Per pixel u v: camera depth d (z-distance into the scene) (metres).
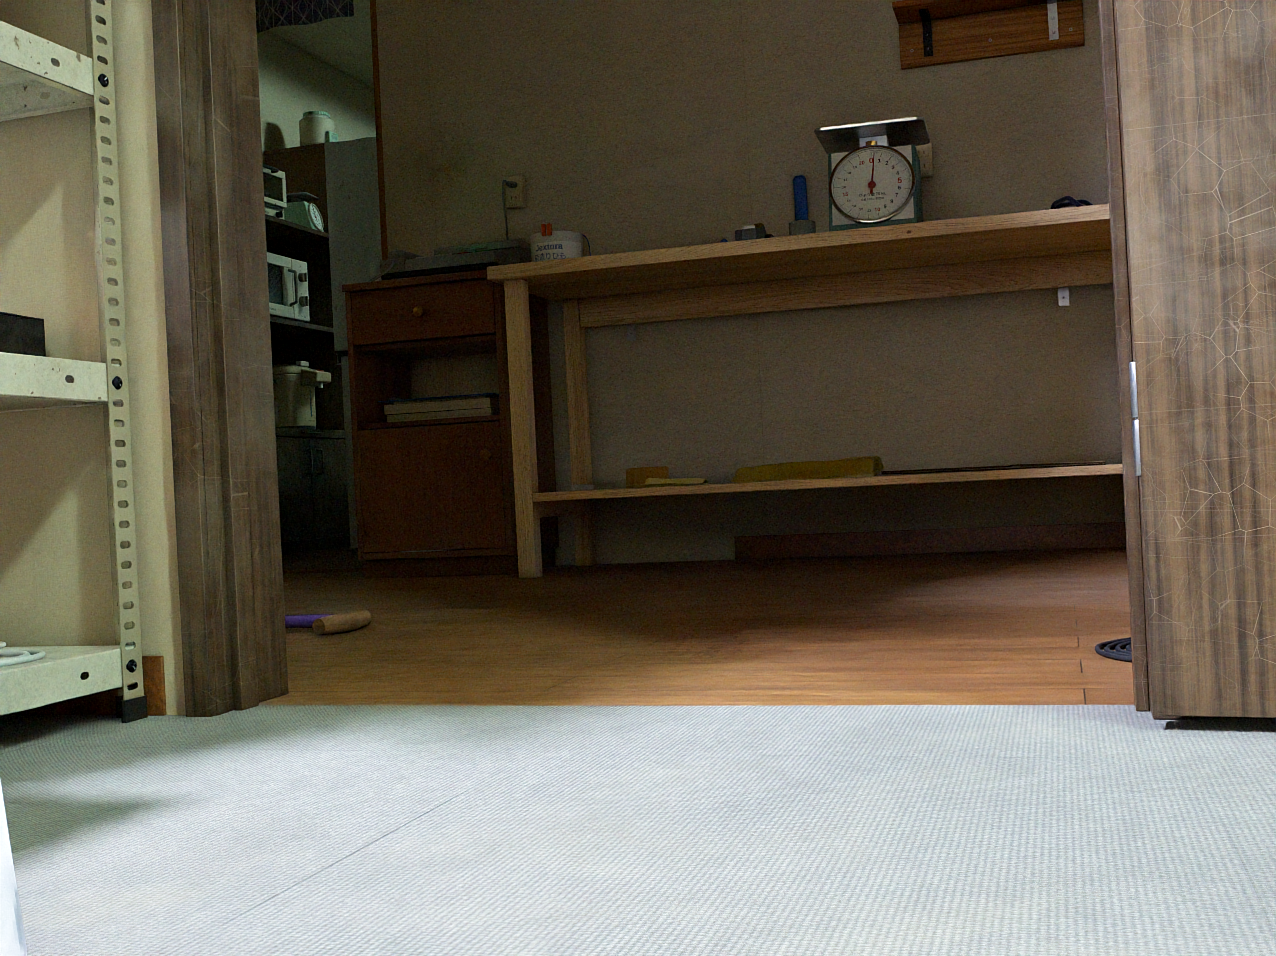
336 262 5.322
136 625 1.393
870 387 3.556
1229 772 0.915
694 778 0.984
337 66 7.091
